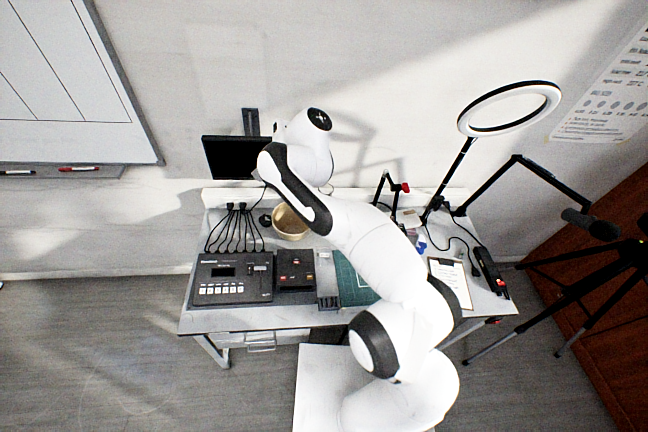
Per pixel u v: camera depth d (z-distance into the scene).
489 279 1.181
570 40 0.920
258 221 1.288
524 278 2.099
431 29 0.858
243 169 1.071
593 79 1.037
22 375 1.457
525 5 0.830
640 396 1.453
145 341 1.607
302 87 0.966
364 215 0.499
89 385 1.456
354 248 0.485
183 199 1.346
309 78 0.944
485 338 1.791
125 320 1.668
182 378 1.511
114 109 0.950
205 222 1.259
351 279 1.142
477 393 1.591
